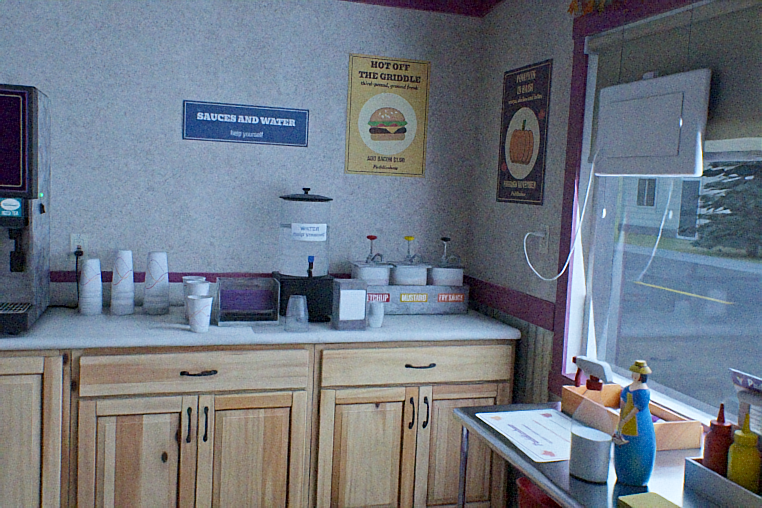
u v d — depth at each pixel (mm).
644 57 2389
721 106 2058
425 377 2926
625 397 1625
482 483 3051
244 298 2889
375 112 3414
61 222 3066
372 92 3401
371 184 3447
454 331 2936
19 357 2480
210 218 3243
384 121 3431
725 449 1557
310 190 3174
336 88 3353
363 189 3438
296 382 2770
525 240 3075
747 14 1987
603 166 2478
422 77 3465
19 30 2952
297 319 2957
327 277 3153
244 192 3276
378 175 3453
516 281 3144
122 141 3105
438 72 3491
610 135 2435
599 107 2509
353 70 3364
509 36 3253
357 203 3436
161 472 2655
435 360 2932
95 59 3044
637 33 2363
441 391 2953
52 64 2999
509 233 3214
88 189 3084
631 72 2450
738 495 1475
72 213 3075
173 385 2636
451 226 3588
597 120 2625
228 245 3277
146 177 3147
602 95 2492
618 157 2399
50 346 2486
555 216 2851
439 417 2963
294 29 3271
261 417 2744
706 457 1580
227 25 3185
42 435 2533
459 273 3410
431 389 2939
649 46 2369
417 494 2966
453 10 3464
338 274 3423
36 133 2586
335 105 3359
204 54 3168
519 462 1731
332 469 2859
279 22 3249
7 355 2485
